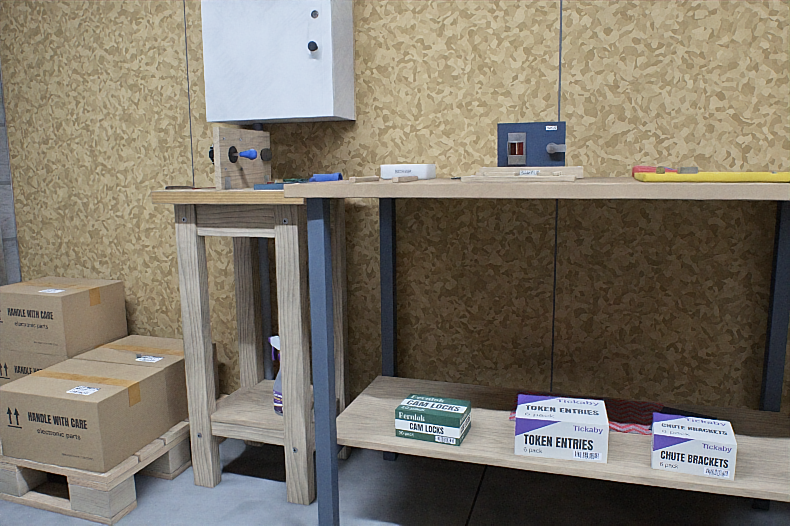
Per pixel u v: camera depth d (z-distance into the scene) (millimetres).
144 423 1705
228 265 2076
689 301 1640
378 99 1825
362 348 1966
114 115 2130
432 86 1769
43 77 2205
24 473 1671
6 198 2313
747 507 1603
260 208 1573
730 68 1526
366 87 1831
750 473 1231
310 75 1685
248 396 1867
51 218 2292
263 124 1955
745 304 1597
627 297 1689
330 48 1655
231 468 1872
